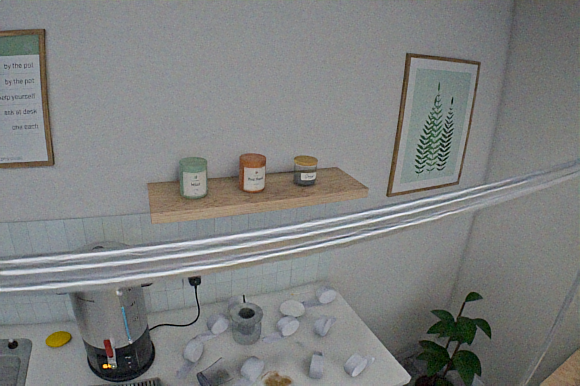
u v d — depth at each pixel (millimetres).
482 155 1786
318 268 1521
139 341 955
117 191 1103
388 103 1430
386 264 1708
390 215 286
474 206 338
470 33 1517
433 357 1529
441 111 1547
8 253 990
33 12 862
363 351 1148
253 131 1234
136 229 1154
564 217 1397
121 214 1127
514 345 1594
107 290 840
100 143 1042
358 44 1301
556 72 1417
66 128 988
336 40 1262
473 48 1549
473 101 1615
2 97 874
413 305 1927
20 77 883
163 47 1042
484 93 1662
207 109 1150
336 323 1288
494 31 1582
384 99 1417
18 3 836
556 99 1429
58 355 971
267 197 1102
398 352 2038
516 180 388
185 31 1055
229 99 1170
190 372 1013
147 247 218
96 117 1017
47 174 997
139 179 1122
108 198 1096
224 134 1196
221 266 230
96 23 945
